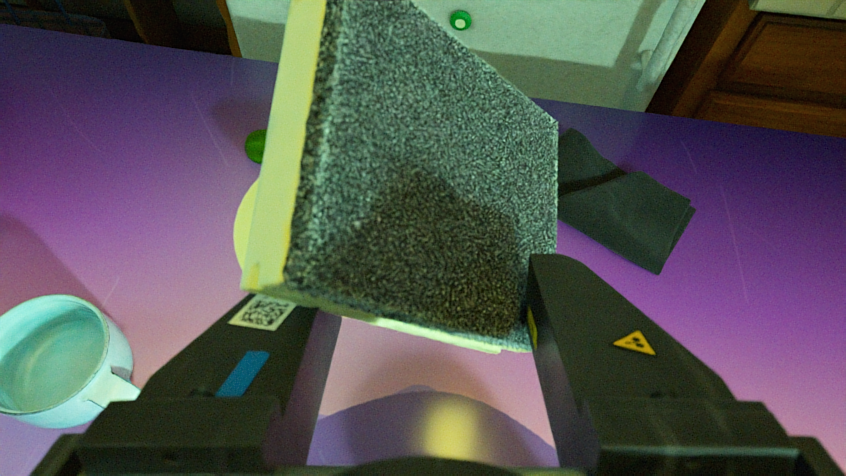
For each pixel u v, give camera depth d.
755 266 0.620
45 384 0.524
